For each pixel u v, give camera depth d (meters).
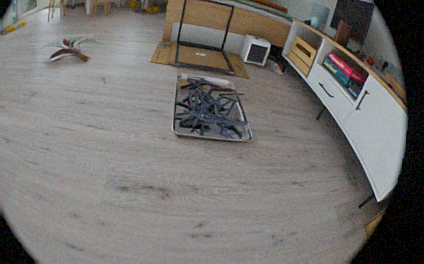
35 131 0.630
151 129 0.795
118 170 0.615
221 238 0.495
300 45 1.421
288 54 1.586
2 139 0.529
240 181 0.674
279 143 0.873
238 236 0.505
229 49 1.705
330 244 0.465
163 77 1.132
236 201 0.606
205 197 0.603
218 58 1.462
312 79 1.151
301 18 1.821
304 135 0.962
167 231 0.489
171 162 0.689
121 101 0.895
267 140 0.874
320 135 0.995
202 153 0.748
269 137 0.894
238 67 1.451
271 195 0.641
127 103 0.892
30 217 0.371
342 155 0.888
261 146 0.836
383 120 0.534
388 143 0.485
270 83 1.371
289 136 0.929
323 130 1.044
